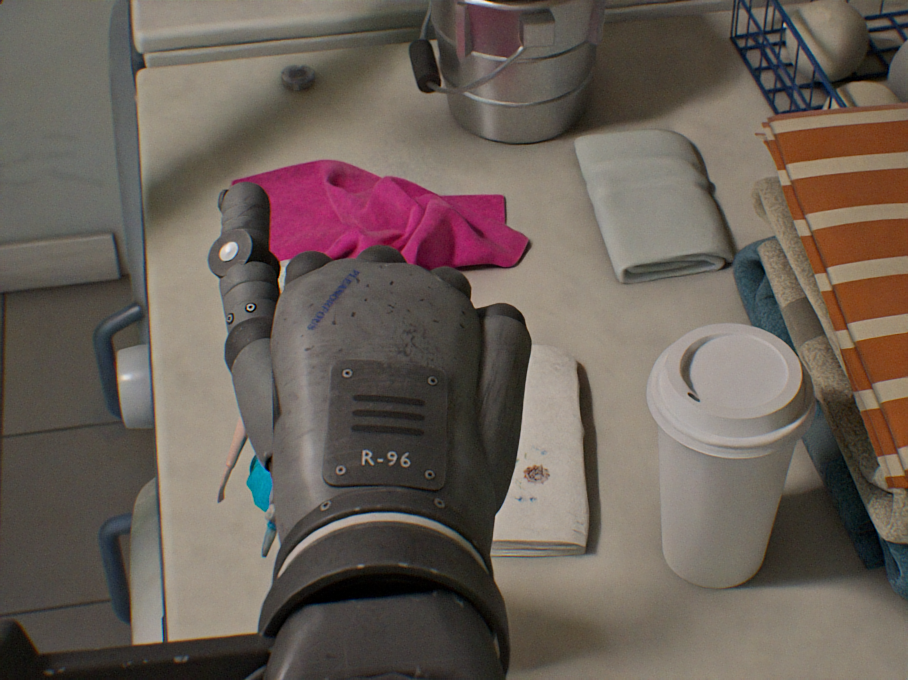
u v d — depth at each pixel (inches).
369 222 52.65
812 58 54.18
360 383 21.10
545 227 53.81
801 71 58.53
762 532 43.09
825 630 43.22
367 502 19.61
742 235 53.67
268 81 58.94
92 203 106.03
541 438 46.59
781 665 42.46
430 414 21.04
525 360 22.35
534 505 45.03
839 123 48.73
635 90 58.84
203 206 54.32
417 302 21.94
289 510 20.57
